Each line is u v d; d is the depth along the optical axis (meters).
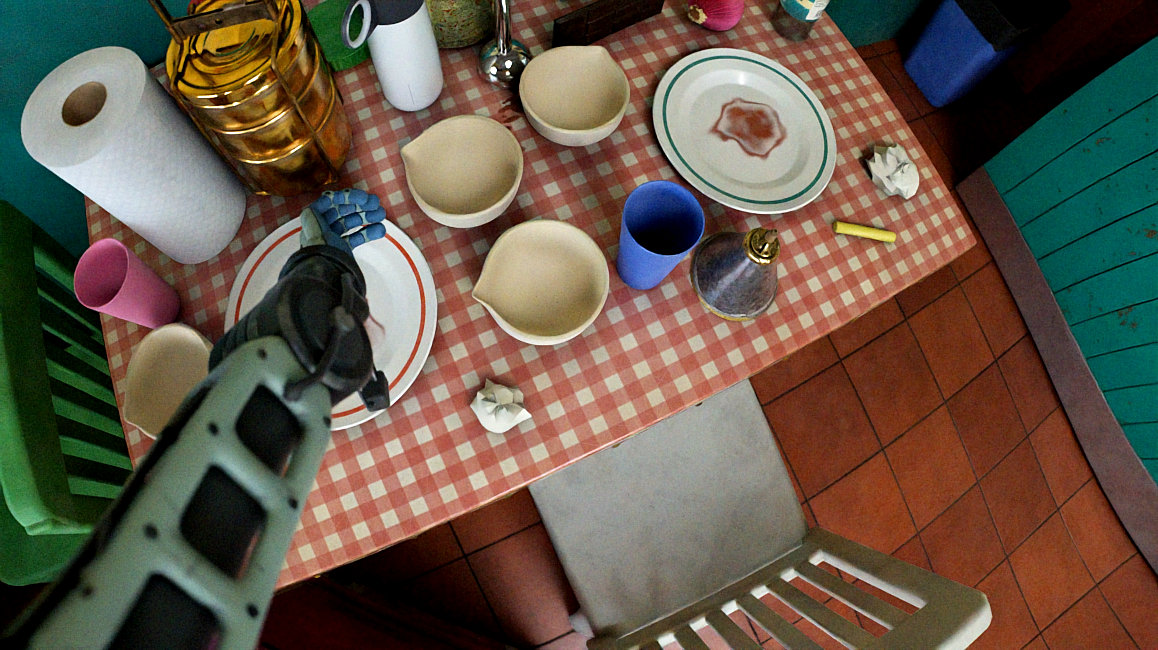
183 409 0.272
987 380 1.411
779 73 0.687
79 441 0.596
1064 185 1.172
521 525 1.260
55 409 0.839
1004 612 1.240
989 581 1.262
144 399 0.522
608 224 0.636
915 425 1.366
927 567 1.270
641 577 0.843
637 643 0.762
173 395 0.547
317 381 0.290
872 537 1.287
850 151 0.685
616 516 0.865
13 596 1.111
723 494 0.881
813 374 1.386
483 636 1.124
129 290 0.477
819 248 0.645
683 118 0.667
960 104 1.665
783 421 1.352
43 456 0.491
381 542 0.538
